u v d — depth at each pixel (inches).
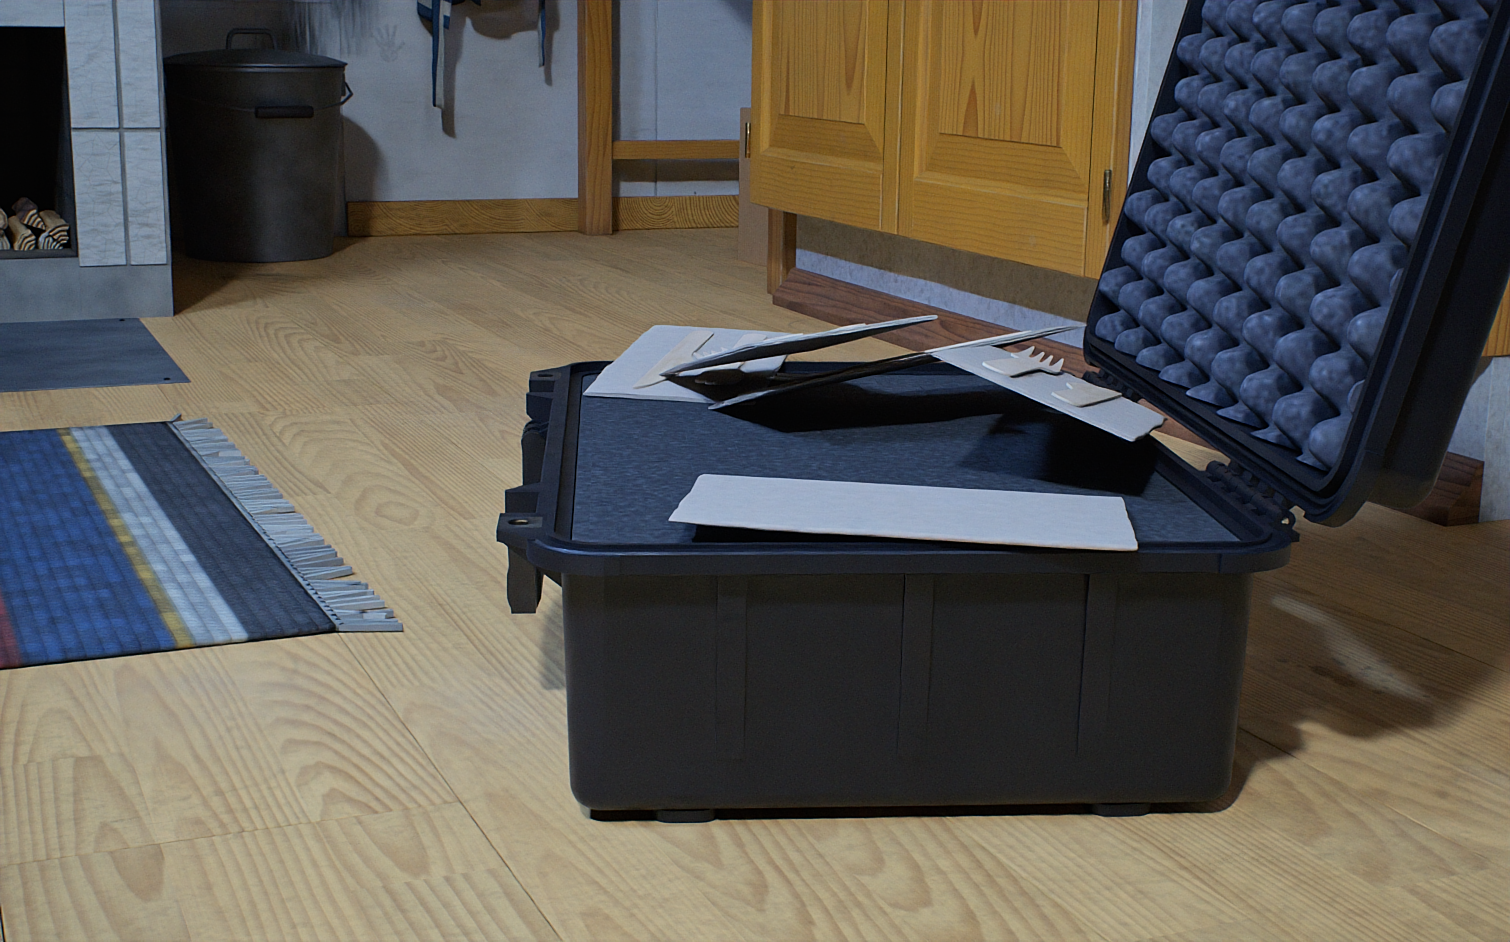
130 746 36.59
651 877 31.37
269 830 32.92
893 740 33.21
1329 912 30.56
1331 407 35.03
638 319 90.60
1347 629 45.17
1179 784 33.83
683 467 38.60
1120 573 32.31
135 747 36.54
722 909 30.28
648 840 32.79
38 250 89.18
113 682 40.07
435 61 119.88
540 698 39.58
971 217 75.03
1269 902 30.87
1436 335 32.31
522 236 124.76
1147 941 29.47
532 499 35.53
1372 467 32.11
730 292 100.34
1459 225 31.44
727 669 32.56
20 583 46.22
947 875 31.65
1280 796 35.18
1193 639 33.17
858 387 47.53
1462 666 42.66
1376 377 32.33
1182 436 65.91
